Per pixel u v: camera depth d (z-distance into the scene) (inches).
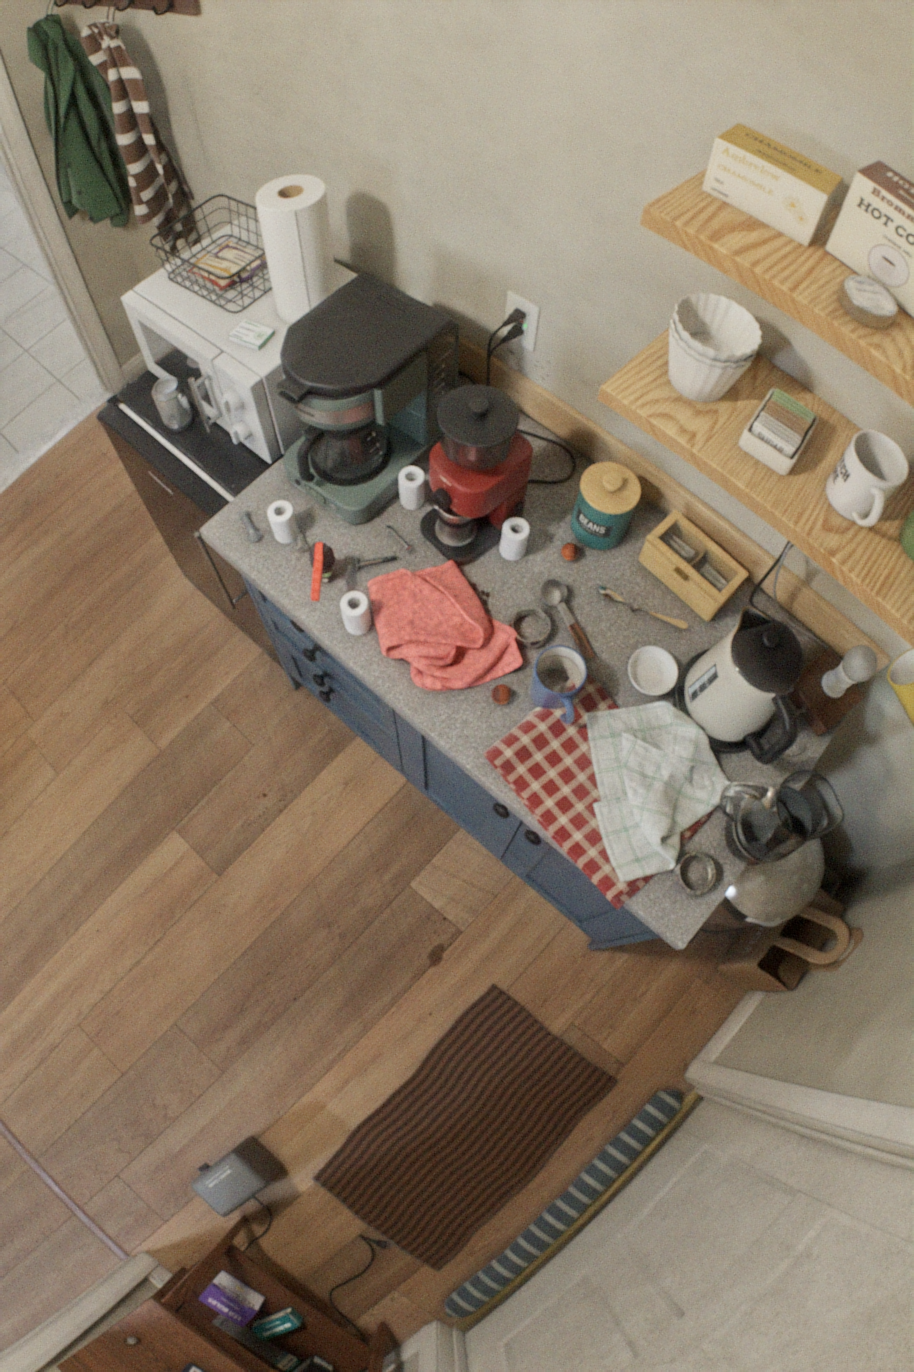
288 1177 69.98
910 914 56.12
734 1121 62.09
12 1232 64.19
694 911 46.61
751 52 24.79
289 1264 65.88
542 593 53.95
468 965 78.97
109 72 49.68
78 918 79.46
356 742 87.50
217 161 60.03
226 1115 72.28
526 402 58.67
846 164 26.50
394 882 82.05
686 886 47.19
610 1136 72.05
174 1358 37.84
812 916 67.43
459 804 71.71
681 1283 44.04
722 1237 45.81
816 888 65.89
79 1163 68.81
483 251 49.20
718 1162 58.09
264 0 39.07
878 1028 46.98
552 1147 71.42
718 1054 71.61
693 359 35.09
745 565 54.16
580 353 50.96
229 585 74.85
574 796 49.00
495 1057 75.20
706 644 53.07
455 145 42.33
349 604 51.26
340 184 52.75
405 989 77.97
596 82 31.96
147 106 53.16
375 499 54.47
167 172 62.67
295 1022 76.40
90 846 82.49
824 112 25.01
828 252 26.89
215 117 54.48
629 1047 75.67
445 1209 68.85
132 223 81.66
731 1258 42.24
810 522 35.72
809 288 25.93
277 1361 54.20
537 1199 69.45
